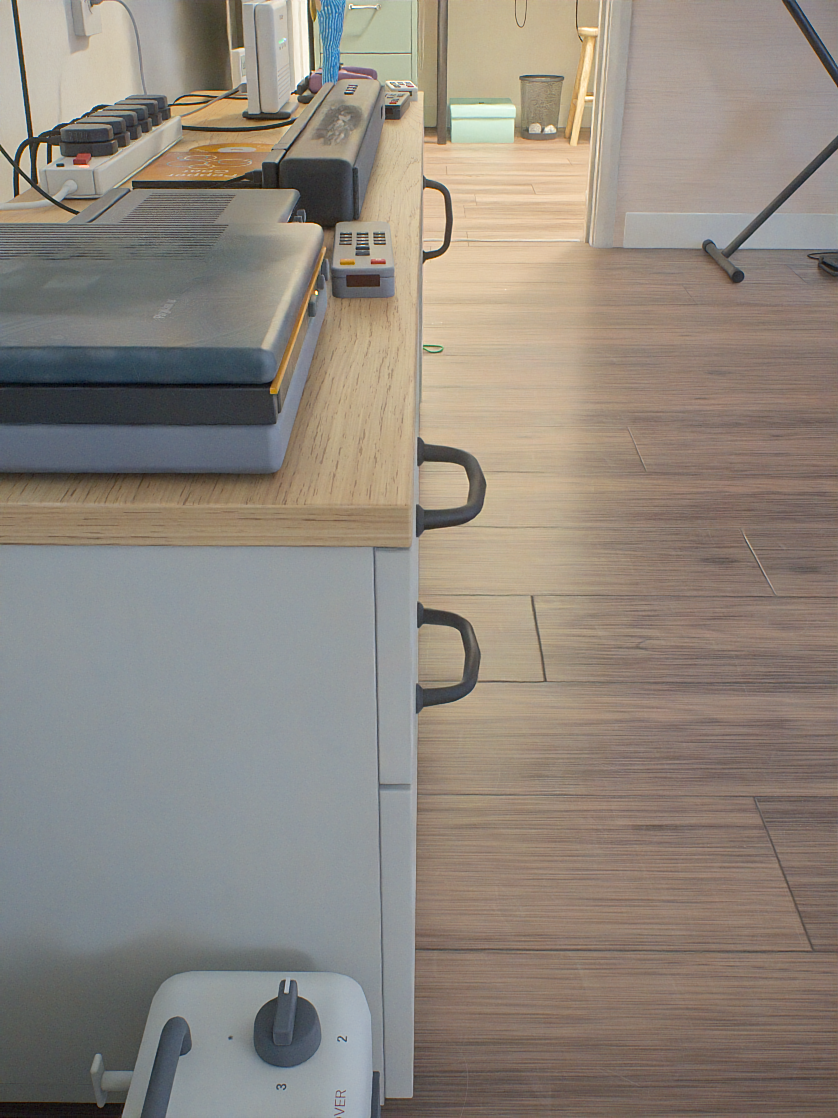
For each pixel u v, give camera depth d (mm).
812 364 2226
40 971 648
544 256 3011
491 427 1926
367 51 4579
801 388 2103
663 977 893
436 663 1287
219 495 509
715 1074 815
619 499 1674
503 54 5115
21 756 574
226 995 589
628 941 925
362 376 651
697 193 3039
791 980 890
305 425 584
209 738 567
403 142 1456
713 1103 794
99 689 553
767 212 2833
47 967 647
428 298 2642
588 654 1304
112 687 553
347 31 4544
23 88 1241
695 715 1200
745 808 1070
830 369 2200
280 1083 543
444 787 1096
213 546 515
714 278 2813
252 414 501
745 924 942
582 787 1096
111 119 1216
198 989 592
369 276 792
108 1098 702
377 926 629
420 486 1713
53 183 1104
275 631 537
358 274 791
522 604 1404
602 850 1019
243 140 1469
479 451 1833
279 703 557
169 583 524
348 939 634
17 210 1070
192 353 490
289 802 587
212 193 923
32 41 1377
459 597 1419
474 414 1980
